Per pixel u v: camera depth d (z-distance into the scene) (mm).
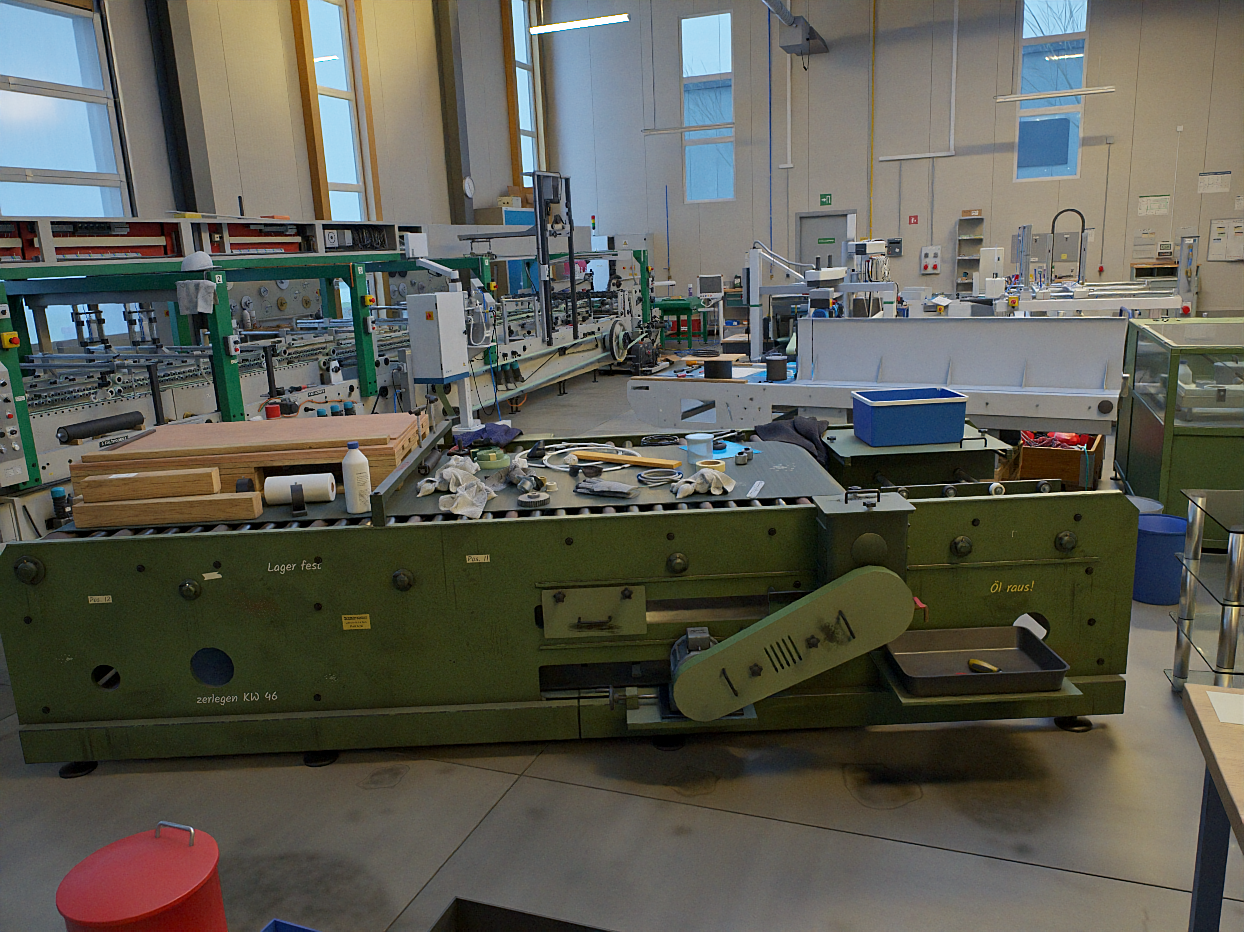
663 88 17053
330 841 2789
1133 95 14516
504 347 9786
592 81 17489
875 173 16101
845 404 5317
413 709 3183
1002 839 2652
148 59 9579
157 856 2074
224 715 3205
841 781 2972
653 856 2650
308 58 11585
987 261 8896
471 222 15045
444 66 14560
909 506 2856
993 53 15061
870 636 2835
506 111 16586
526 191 16745
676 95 16998
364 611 3122
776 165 16654
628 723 2960
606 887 2531
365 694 3190
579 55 17465
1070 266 15363
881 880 2507
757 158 16743
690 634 3000
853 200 16328
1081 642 3164
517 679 3181
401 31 13593
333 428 3925
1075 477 5793
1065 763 3012
